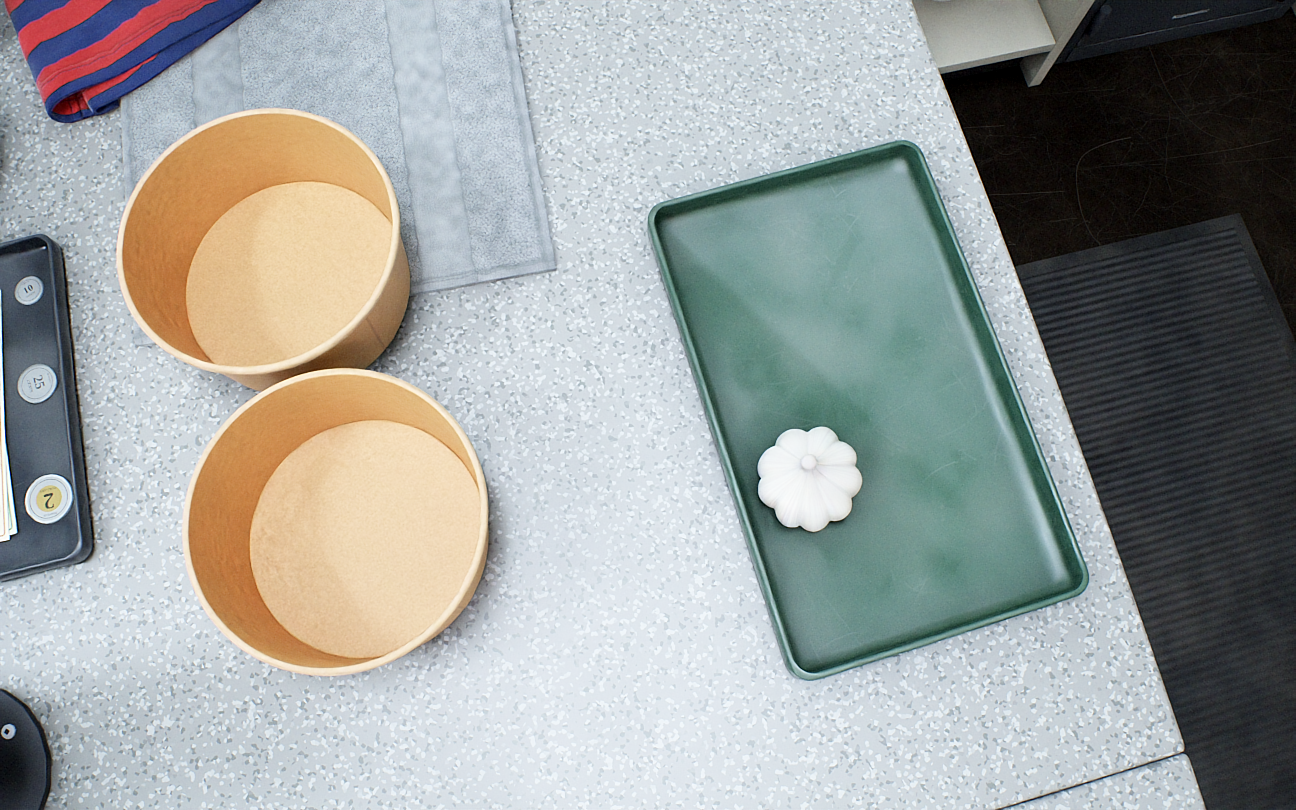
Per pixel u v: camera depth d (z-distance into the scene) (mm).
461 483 586
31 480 591
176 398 609
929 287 623
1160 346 1518
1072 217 1579
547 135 655
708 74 667
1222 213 1582
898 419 601
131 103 656
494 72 662
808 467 542
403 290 600
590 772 554
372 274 615
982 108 1628
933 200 624
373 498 583
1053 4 1502
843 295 621
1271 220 1580
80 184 646
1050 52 1546
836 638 569
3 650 569
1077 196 1588
